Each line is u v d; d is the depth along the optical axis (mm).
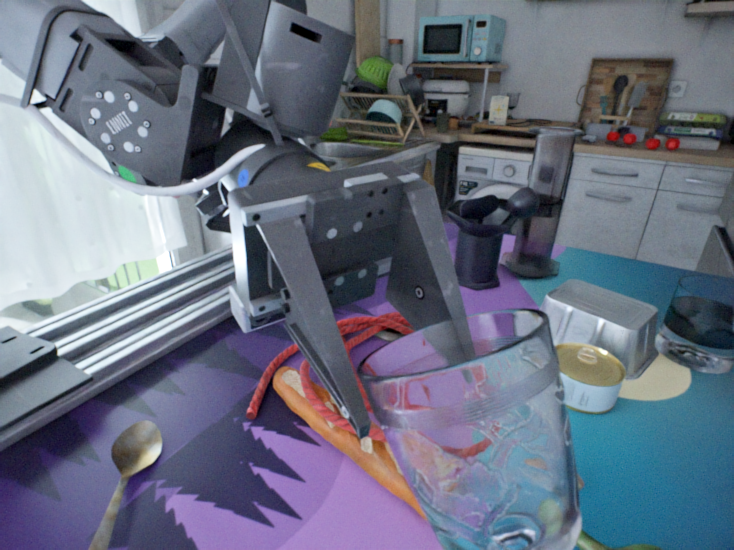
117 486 355
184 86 235
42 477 379
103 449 407
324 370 200
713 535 341
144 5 1398
